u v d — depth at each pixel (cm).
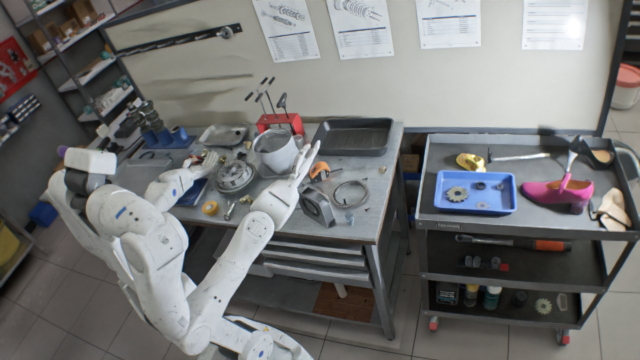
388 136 134.8
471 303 155.0
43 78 328.5
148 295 67.2
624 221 93.5
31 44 309.1
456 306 159.1
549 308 144.1
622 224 94.8
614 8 90.1
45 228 323.8
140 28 154.6
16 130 287.1
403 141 202.4
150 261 63.6
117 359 199.3
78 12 337.0
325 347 178.1
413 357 163.0
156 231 66.0
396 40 125.1
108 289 243.6
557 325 135.7
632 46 245.1
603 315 147.4
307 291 185.5
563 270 123.8
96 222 70.0
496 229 107.0
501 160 128.3
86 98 336.4
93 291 245.7
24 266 288.9
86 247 95.7
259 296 190.4
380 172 127.1
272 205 94.1
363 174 130.7
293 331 188.9
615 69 102.4
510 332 157.7
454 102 135.3
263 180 142.7
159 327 71.7
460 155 134.7
